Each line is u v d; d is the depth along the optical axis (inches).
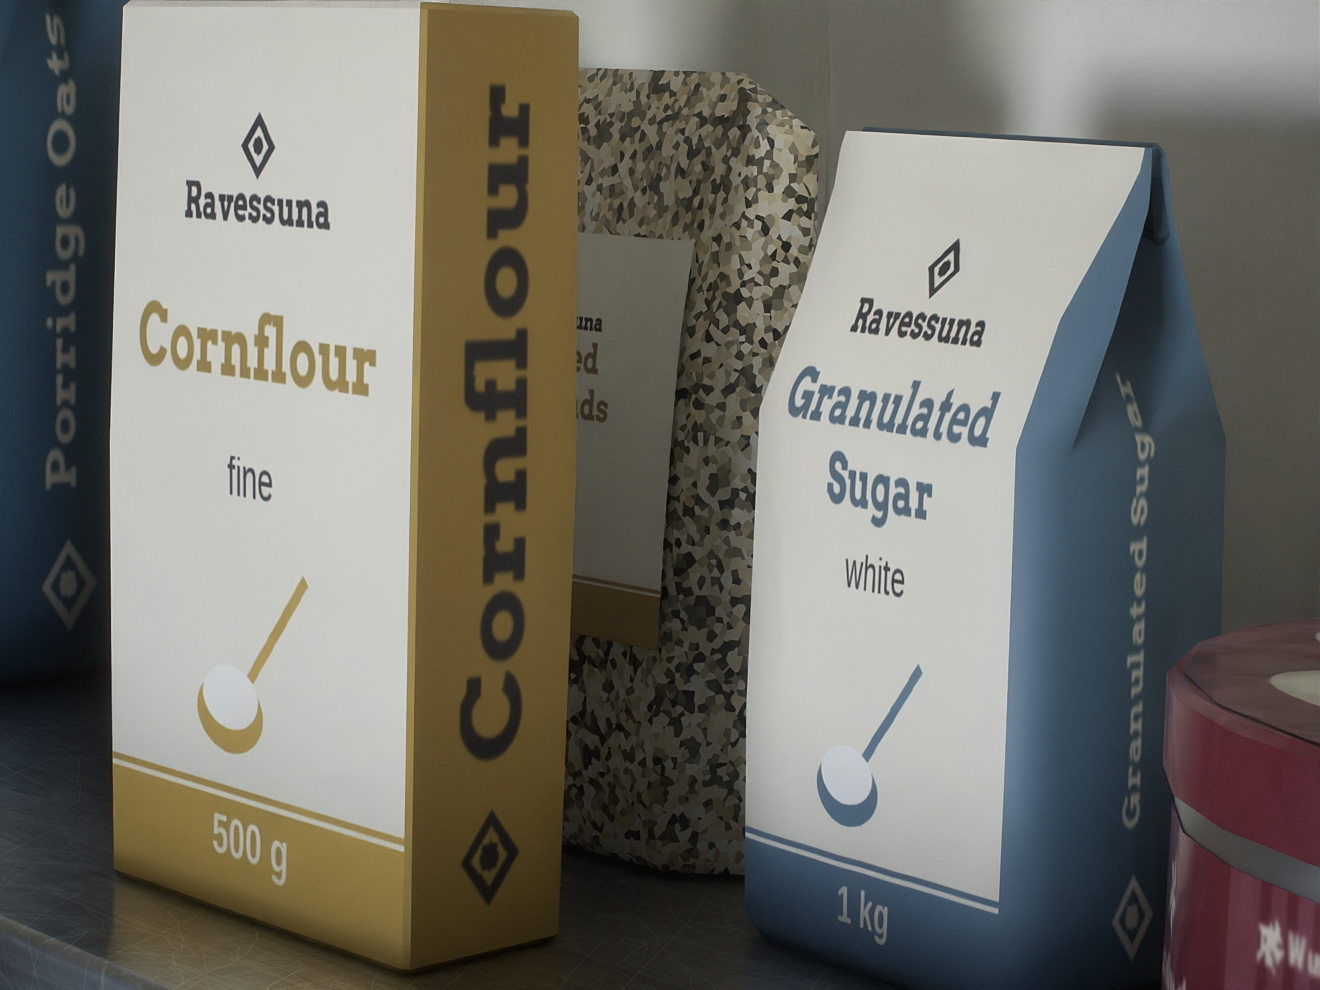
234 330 27.24
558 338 26.77
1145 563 25.64
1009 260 25.88
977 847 25.33
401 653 25.87
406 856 25.99
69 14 37.56
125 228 28.32
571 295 26.85
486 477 26.25
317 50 26.34
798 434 26.85
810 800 26.79
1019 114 31.60
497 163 26.10
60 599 37.78
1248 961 19.66
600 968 26.56
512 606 26.60
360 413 26.09
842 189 27.73
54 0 37.56
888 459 26.00
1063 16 31.13
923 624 25.72
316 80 26.36
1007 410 25.11
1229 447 29.87
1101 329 25.05
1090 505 25.06
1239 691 20.63
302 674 26.80
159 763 28.33
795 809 26.95
